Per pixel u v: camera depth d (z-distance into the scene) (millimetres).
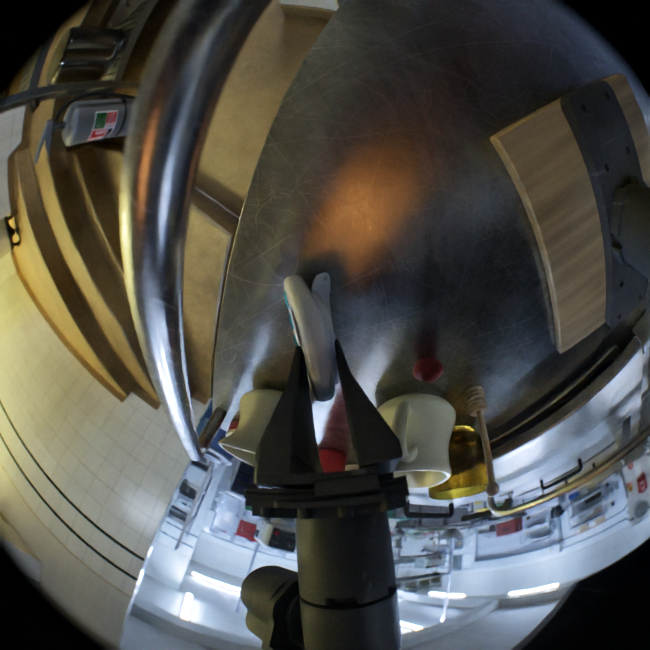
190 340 1490
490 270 126
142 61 410
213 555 3365
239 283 175
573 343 125
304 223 137
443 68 60
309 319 109
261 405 226
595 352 130
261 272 165
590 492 1517
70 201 674
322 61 72
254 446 194
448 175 101
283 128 102
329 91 84
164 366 81
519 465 240
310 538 81
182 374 97
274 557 3994
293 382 126
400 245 133
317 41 62
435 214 116
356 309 168
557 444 192
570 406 153
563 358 147
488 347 162
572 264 93
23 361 846
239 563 3483
